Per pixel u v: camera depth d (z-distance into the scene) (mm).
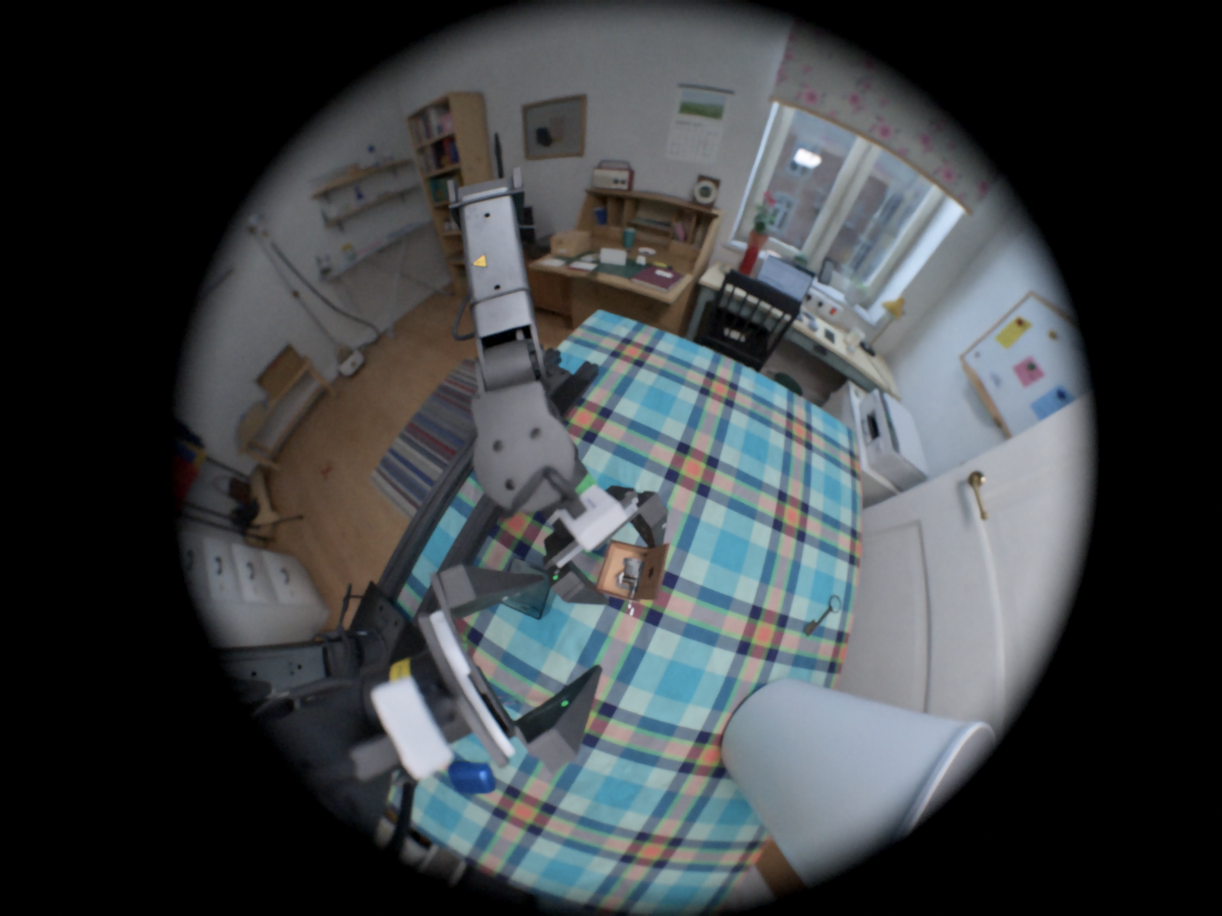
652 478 523
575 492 134
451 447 1285
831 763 106
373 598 287
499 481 127
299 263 653
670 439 572
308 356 1097
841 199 709
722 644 377
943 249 448
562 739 86
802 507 525
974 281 383
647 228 1236
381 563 911
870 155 419
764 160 748
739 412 637
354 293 1278
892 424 714
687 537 472
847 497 552
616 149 844
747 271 1091
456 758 202
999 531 214
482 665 313
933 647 283
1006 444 220
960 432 502
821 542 486
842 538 494
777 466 571
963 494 338
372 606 279
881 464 705
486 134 784
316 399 1316
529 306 190
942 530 386
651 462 540
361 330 1530
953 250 412
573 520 160
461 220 148
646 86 482
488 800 166
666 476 529
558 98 574
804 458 594
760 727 231
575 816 176
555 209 1305
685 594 420
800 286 1010
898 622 433
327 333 1160
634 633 380
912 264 654
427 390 1466
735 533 484
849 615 400
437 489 418
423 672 81
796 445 611
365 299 1422
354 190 695
